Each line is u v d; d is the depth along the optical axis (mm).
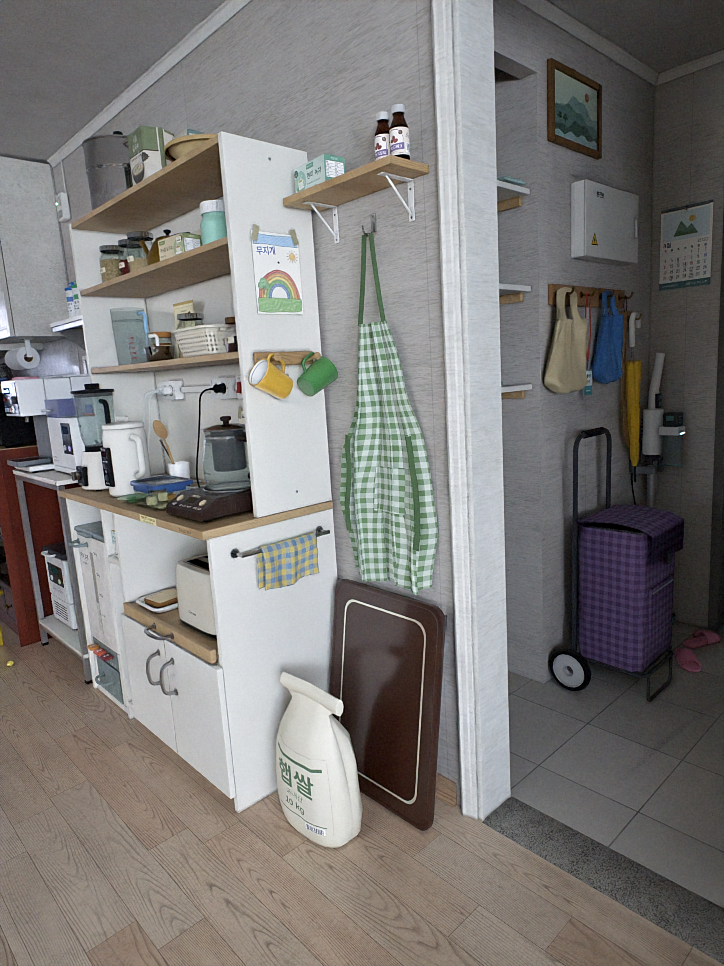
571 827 1635
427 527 1623
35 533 3001
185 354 1979
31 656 2890
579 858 1526
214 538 1633
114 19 1928
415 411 1617
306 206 1686
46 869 1602
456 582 1585
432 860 1553
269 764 1822
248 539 1705
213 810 1781
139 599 2111
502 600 1647
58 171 3050
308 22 1667
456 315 1459
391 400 1639
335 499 1914
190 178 1838
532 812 1691
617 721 2096
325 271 1778
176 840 1674
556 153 2118
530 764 1900
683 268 2589
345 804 1575
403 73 1471
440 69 1377
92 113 2576
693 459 2687
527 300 2156
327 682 1951
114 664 2335
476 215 1437
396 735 1709
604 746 1966
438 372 1540
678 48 2328
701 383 2615
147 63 2202
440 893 1455
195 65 2074
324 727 1589
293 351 1754
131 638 2098
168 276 2062
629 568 2103
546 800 1741
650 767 1854
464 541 1553
